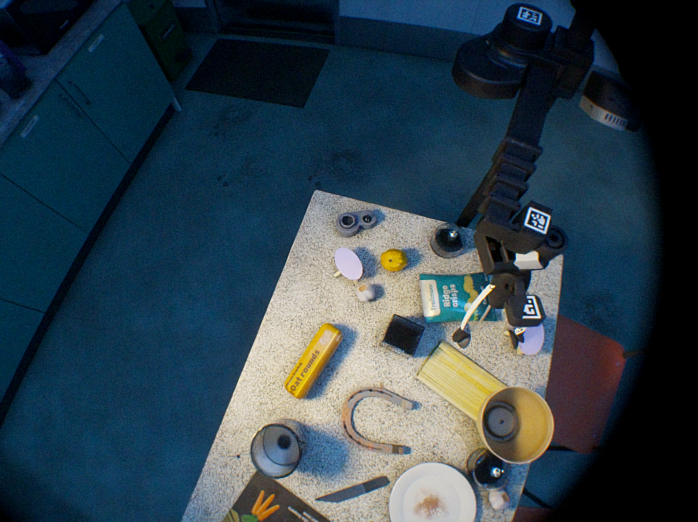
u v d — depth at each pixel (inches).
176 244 77.21
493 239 19.39
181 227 78.83
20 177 56.72
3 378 62.58
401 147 77.27
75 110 61.79
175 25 92.32
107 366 68.31
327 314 36.39
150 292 73.46
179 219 79.83
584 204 64.23
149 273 75.40
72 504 57.91
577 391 37.71
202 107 93.67
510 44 20.85
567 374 38.81
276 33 101.66
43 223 63.81
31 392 68.66
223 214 78.27
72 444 62.80
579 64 19.39
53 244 67.32
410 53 88.08
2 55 51.35
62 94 59.53
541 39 19.60
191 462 58.37
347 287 37.19
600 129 70.23
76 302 75.70
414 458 29.55
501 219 17.36
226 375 63.70
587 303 56.82
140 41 72.54
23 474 61.48
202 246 75.82
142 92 78.18
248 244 74.03
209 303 70.10
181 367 65.74
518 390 27.41
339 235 39.82
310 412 32.82
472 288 33.29
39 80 54.23
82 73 61.98
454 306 32.94
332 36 95.53
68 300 76.29
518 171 18.25
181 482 57.19
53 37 57.26
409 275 36.54
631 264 57.46
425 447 29.76
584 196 64.88
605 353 38.50
